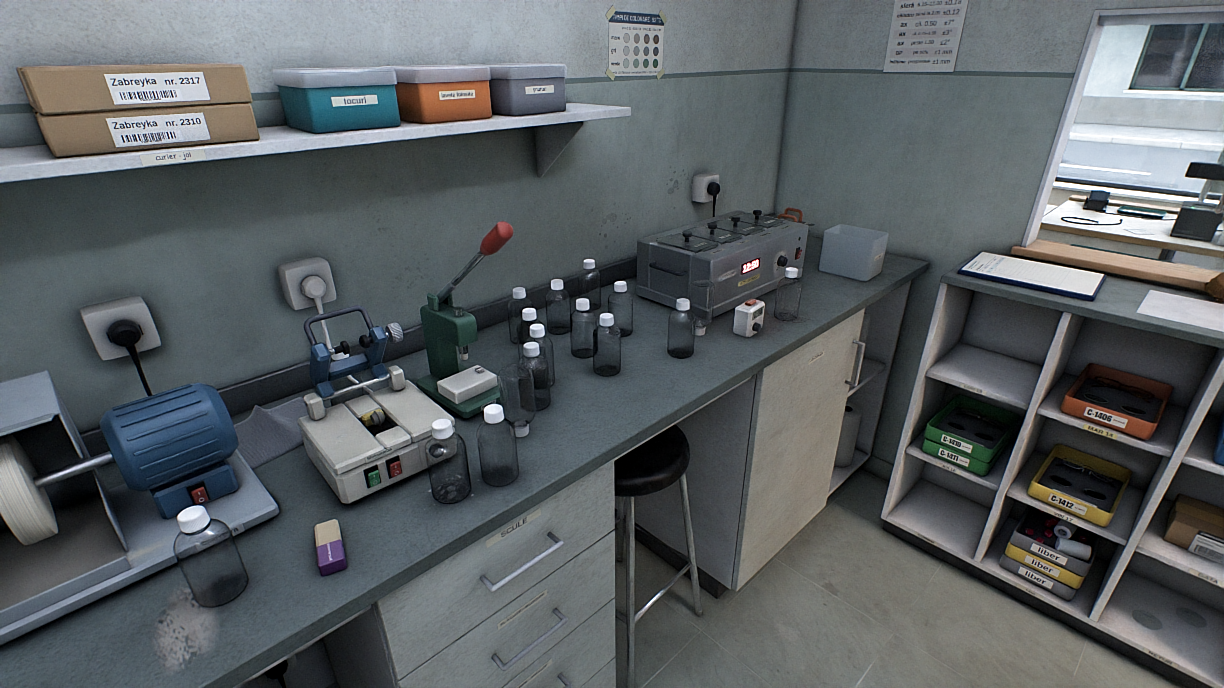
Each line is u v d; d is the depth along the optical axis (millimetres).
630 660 1555
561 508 1059
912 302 2069
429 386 1208
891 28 1847
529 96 1209
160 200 993
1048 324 1772
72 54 868
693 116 1845
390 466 934
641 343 1444
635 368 1331
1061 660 1664
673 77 1731
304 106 955
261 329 1168
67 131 753
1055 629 1753
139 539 833
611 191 1705
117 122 782
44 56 849
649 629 1763
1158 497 1464
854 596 1863
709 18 1756
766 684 1608
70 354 976
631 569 1464
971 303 1908
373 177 1225
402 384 1076
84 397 1007
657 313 1608
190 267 1053
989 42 1682
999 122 1724
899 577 1929
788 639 1730
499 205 1458
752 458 1556
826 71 2031
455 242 1406
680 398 1216
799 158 2201
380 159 1223
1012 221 1778
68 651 711
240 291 1121
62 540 829
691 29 1720
